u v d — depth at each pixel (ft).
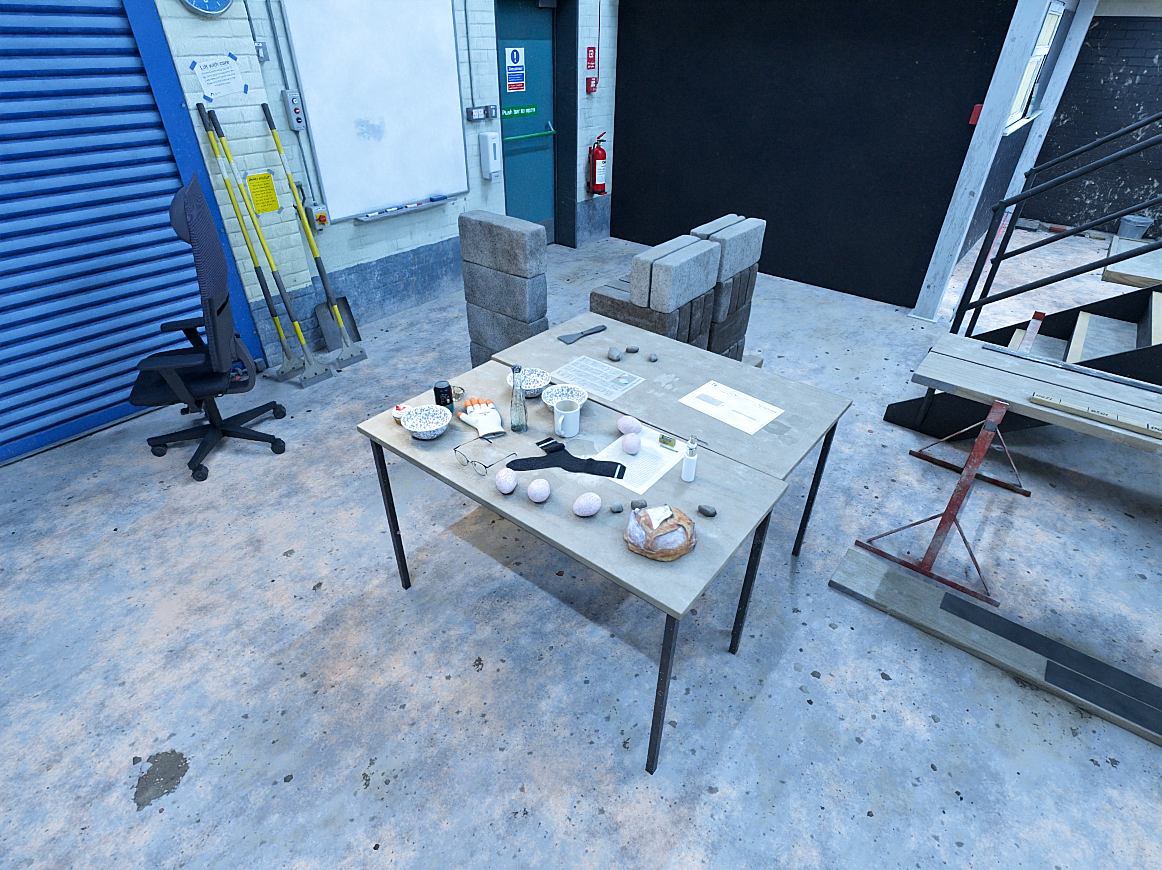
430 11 12.817
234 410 11.143
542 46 16.625
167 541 8.346
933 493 9.580
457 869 5.198
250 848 5.295
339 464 9.867
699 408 6.796
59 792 5.640
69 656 6.828
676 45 16.684
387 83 12.640
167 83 9.530
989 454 10.502
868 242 15.867
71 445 10.138
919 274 15.460
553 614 7.460
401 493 9.298
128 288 10.192
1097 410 6.256
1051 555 8.494
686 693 6.616
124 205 9.727
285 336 12.514
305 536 8.484
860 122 14.808
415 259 14.839
